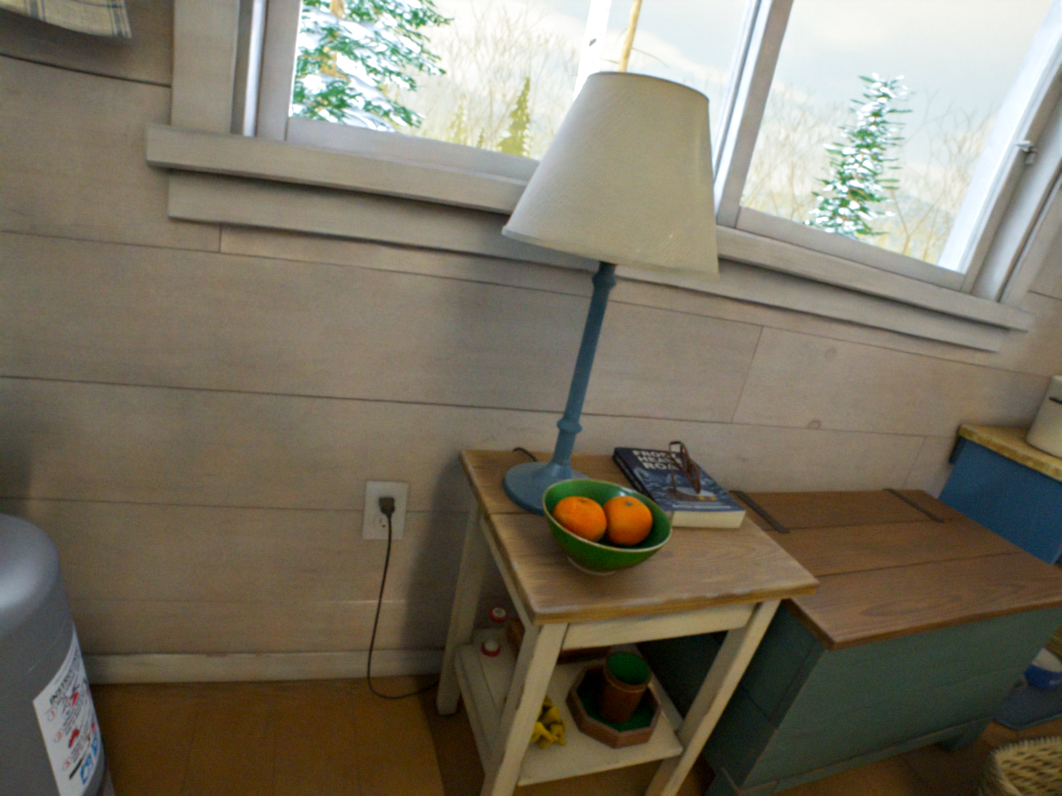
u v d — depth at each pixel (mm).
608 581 615
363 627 1025
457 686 997
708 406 1040
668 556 683
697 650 997
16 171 594
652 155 536
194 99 607
